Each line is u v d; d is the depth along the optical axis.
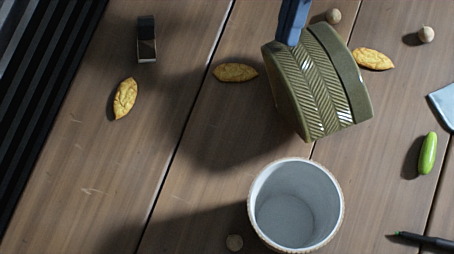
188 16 0.932
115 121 0.886
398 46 0.927
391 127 0.893
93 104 0.892
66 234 0.842
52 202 0.853
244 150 0.879
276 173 0.787
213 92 0.901
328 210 0.791
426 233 0.855
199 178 0.867
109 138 0.879
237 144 0.881
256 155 0.877
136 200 0.857
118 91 0.892
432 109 0.902
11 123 1.060
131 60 0.911
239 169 0.871
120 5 0.935
